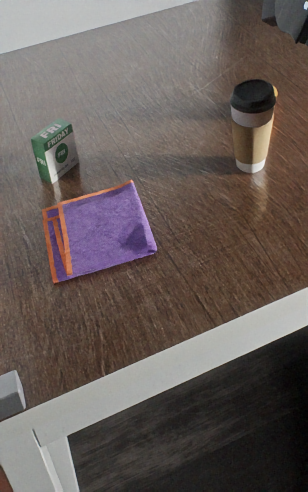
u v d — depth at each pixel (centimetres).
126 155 81.9
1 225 72.6
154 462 133.6
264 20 58.4
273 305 58.4
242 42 107.2
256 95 69.0
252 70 98.0
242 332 58.9
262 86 70.3
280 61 99.5
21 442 55.4
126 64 105.2
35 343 57.3
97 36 117.0
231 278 61.3
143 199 73.6
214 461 132.2
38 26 115.5
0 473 135.5
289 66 97.7
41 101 97.5
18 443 55.3
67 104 95.7
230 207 70.4
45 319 59.6
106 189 75.2
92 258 64.6
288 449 132.5
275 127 83.4
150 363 55.3
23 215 73.7
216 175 75.9
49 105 96.1
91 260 64.4
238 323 57.7
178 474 130.8
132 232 67.3
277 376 147.7
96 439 139.6
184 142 82.9
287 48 103.2
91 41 115.3
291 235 65.4
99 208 71.5
